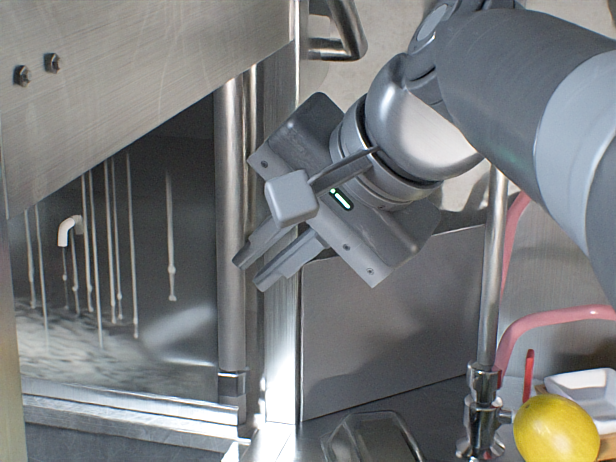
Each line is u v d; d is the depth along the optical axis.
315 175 0.600
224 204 1.177
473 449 1.192
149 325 1.293
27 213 1.287
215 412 1.251
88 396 1.291
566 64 0.434
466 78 0.524
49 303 1.320
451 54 0.556
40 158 0.642
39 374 1.358
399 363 1.307
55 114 0.654
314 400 1.258
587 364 1.336
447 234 1.285
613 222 0.336
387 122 0.628
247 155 1.190
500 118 0.467
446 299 1.315
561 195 0.391
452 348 1.344
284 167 0.686
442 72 0.563
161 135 1.209
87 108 0.693
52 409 1.282
